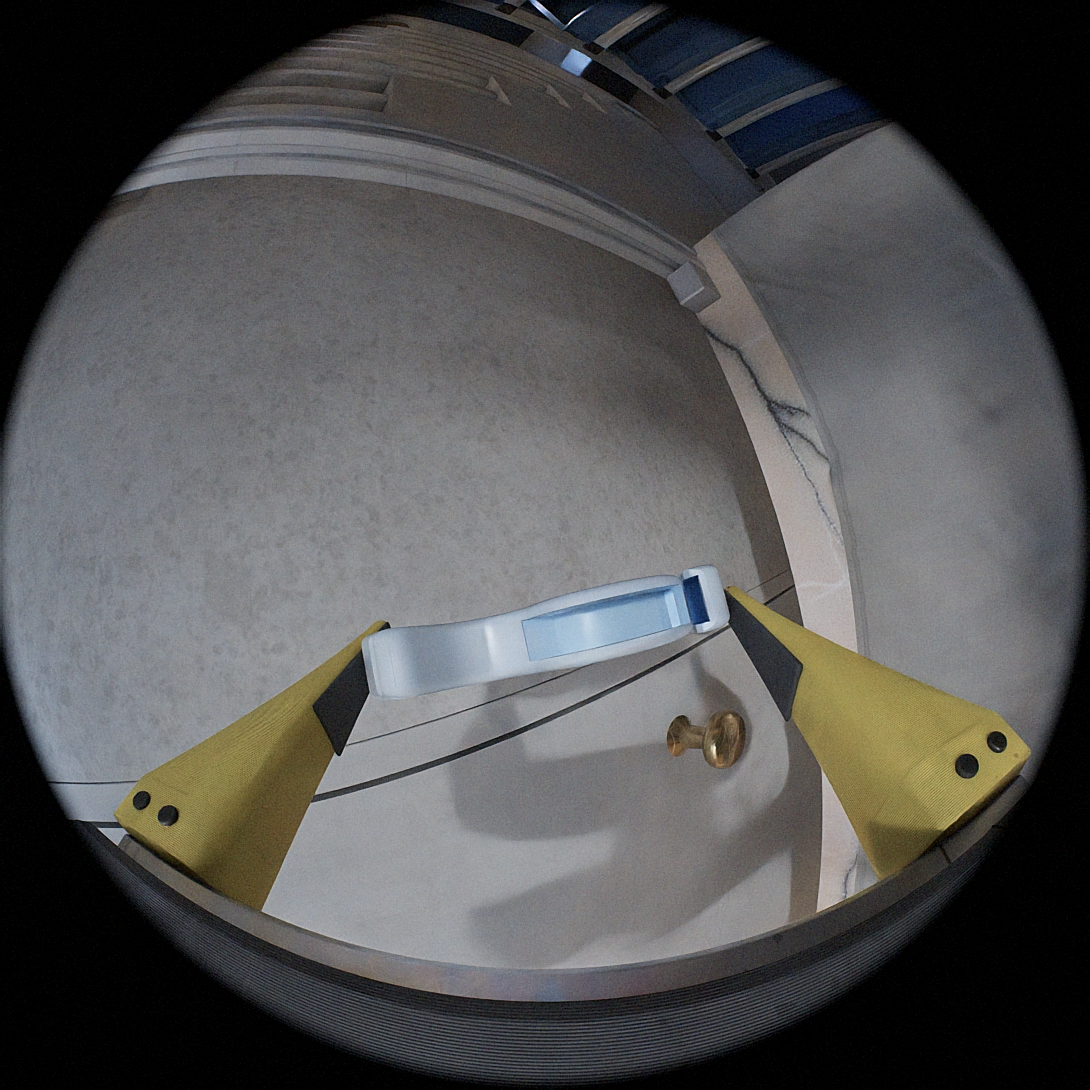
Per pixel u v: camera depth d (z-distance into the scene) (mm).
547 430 268
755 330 258
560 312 310
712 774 288
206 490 146
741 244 245
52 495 91
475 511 225
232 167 95
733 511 386
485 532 225
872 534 213
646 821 240
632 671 262
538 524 247
